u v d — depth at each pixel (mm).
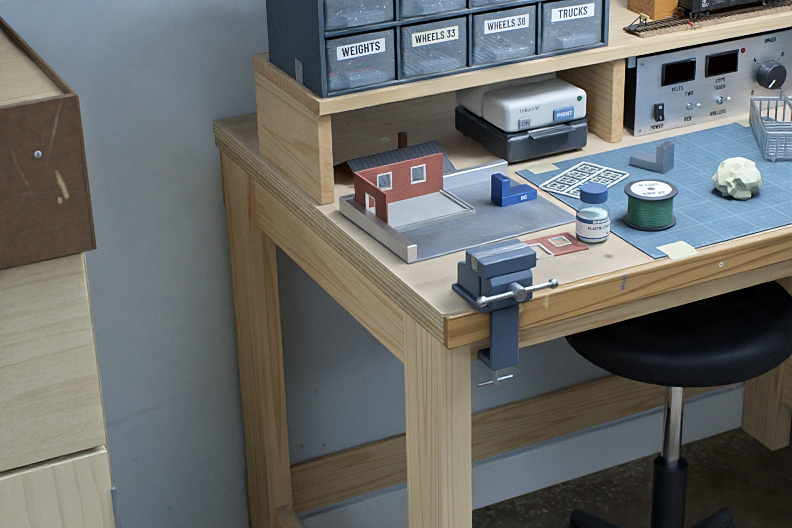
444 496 1730
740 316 2108
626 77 2068
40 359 1513
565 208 1853
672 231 1778
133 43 2080
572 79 2097
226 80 2161
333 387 2439
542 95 1977
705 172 1938
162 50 2102
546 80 2033
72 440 1563
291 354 2381
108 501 1609
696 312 2122
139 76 2101
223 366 2334
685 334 2065
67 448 1563
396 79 1866
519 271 1599
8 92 1454
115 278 2198
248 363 2279
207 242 2243
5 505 1556
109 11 2048
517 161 1995
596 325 1743
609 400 2695
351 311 1890
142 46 2087
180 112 2148
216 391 2345
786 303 2140
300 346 2382
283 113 1931
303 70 1858
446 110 2179
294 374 2397
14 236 1436
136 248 2195
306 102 1853
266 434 2286
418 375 1717
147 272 2217
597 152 2016
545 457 2682
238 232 2190
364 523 2556
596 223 1743
